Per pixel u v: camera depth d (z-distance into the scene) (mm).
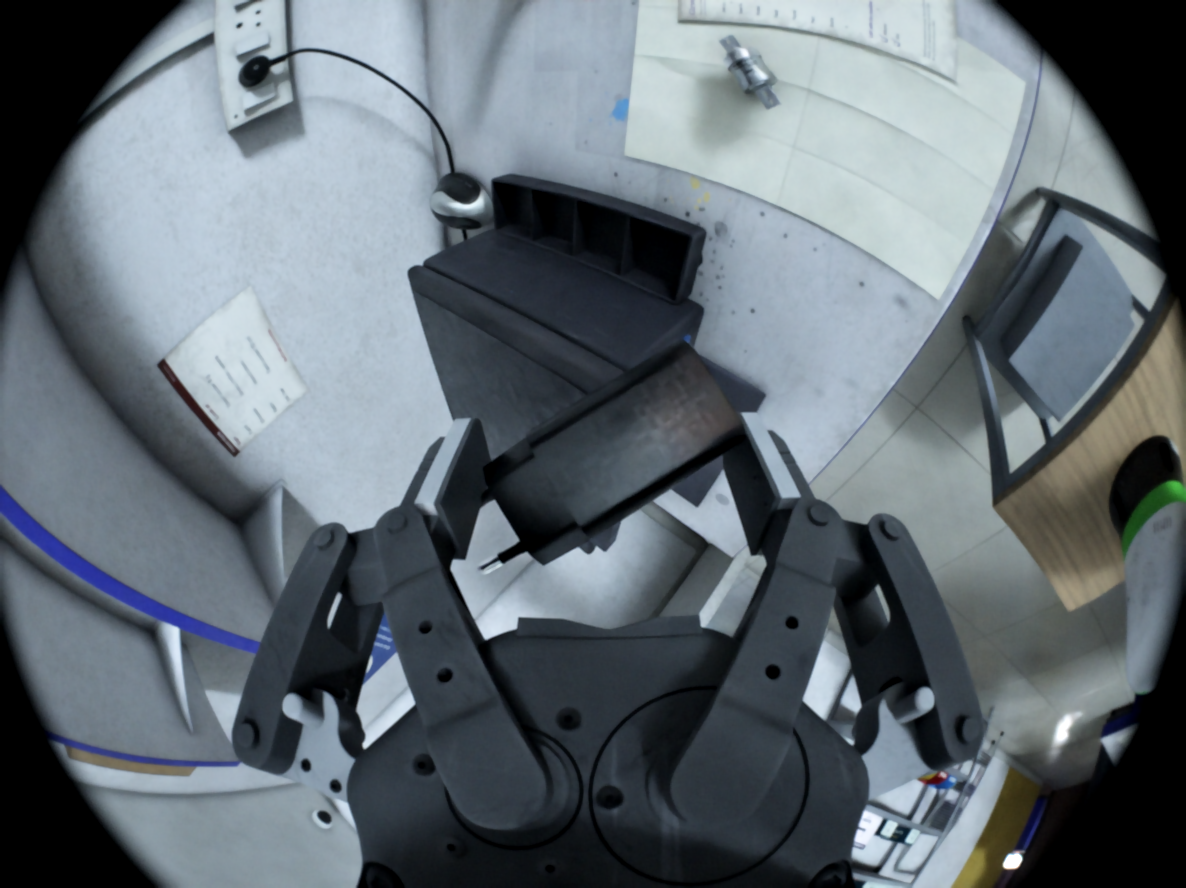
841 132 155
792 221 234
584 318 314
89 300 109
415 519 76
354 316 494
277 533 473
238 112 146
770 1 98
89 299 108
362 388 587
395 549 70
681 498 599
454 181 402
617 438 94
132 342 196
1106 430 114
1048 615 615
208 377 326
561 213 364
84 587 161
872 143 146
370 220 415
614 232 343
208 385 331
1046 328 299
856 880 665
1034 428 533
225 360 340
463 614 63
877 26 68
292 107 208
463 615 60
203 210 203
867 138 145
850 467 1145
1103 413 114
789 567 62
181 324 256
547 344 295
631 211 293
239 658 552
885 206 172
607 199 310
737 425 92
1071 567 193
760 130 194
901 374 247
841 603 74
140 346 210
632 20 164
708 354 386
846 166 172
